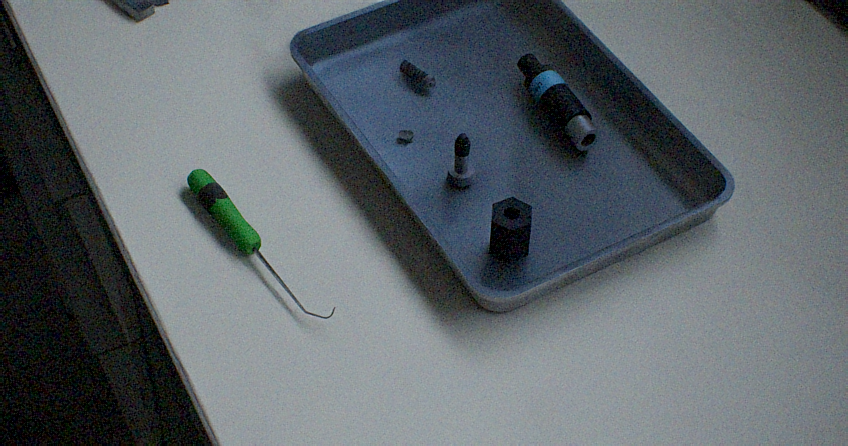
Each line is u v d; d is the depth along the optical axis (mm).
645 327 896
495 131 1002
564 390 866
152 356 1426
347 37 1042
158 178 973
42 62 1045
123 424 1914
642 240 905
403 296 910
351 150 991
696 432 847
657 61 1051
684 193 967
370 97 1023
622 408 858
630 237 903
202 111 1014
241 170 978
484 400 860
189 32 1067
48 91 1027
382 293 912
